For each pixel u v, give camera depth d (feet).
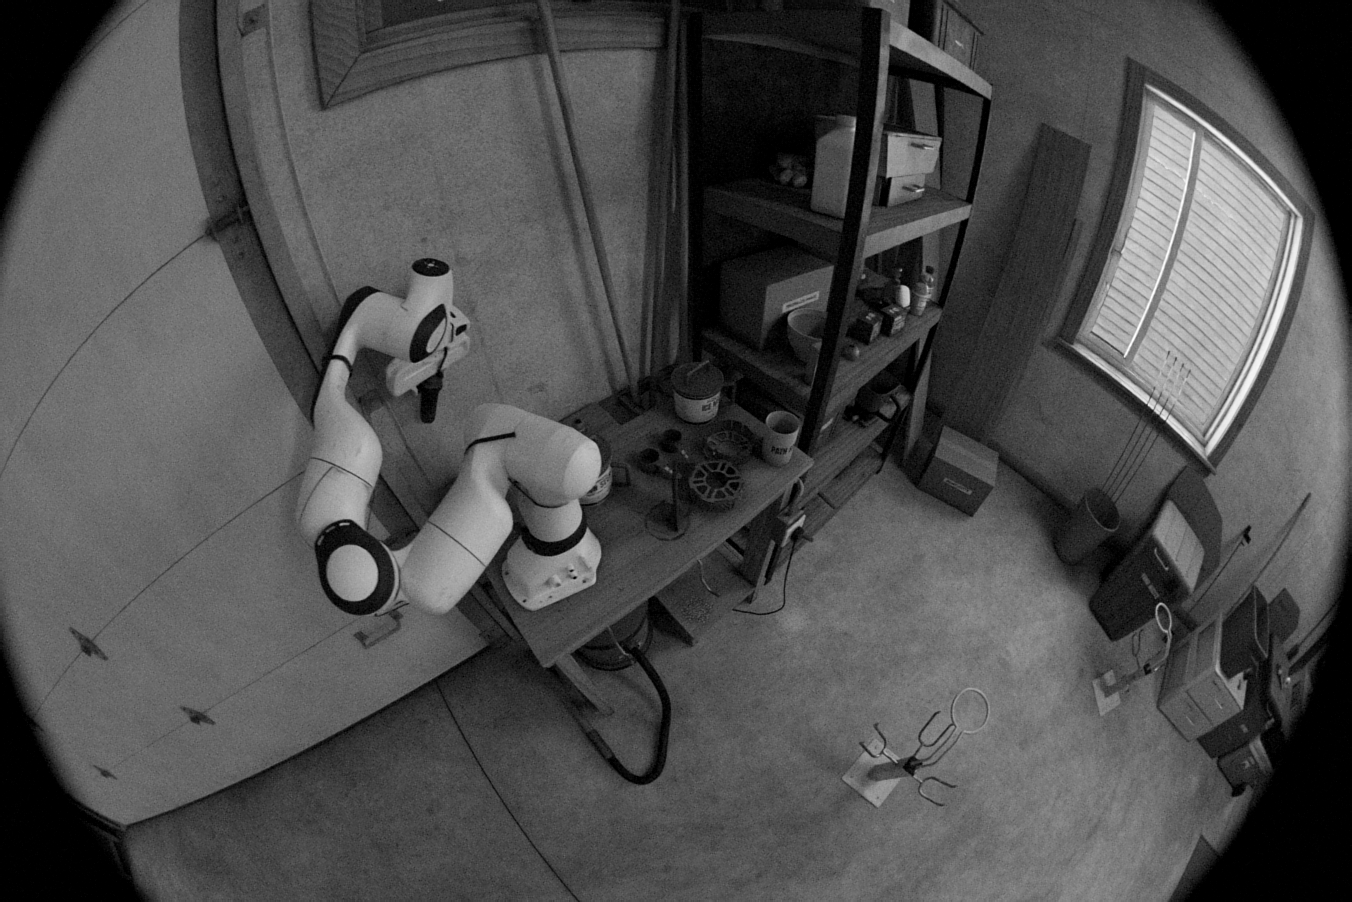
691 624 4.861
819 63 3.202
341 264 2.095
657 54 2.533
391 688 4.177
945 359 7.265
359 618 3.369
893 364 8.358
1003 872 2.206
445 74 1.816
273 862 2.058
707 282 4.069
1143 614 3.384
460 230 2.528
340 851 2.675
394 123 1.818
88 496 0.964
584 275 3.393
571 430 2.140
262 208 1.380
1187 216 2.269
